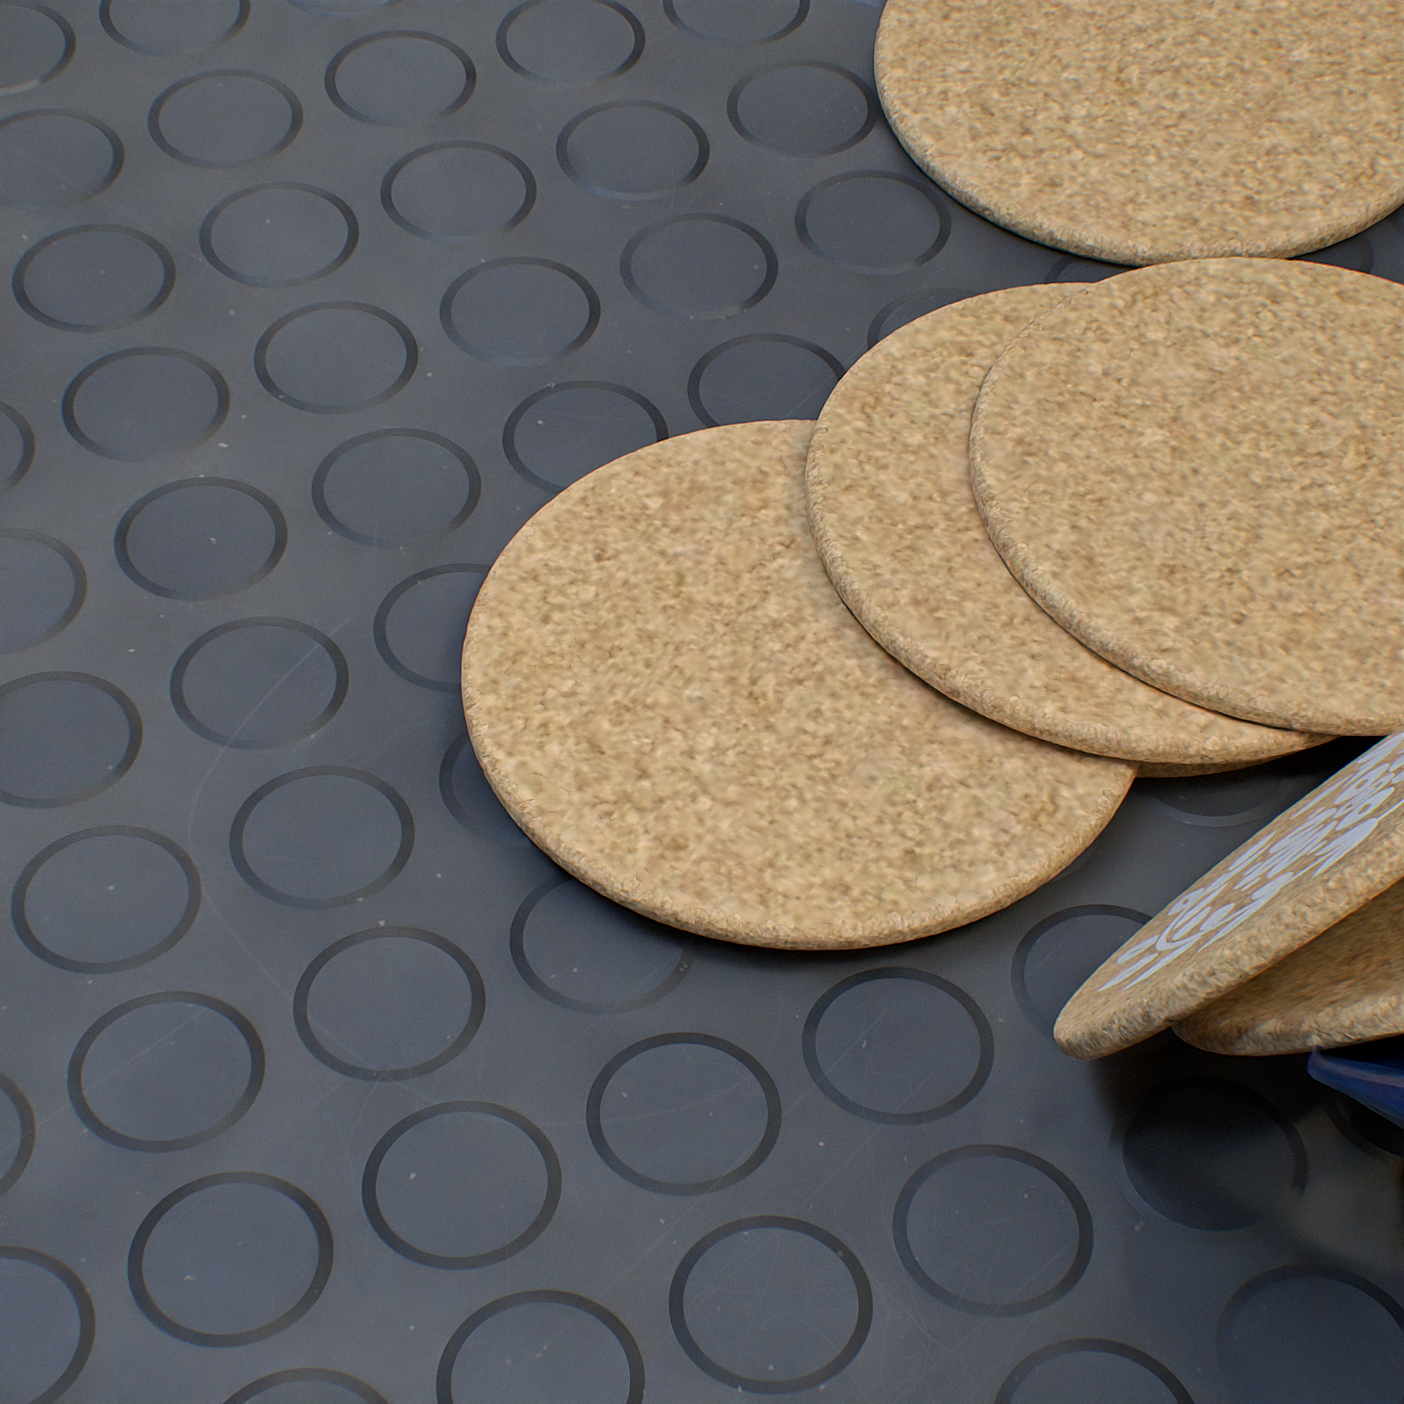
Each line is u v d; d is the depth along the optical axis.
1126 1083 0.475
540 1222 0.459
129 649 0.523
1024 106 0.600
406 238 0.584
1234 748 0.495
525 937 0.489
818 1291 0.453
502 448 0.552
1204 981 0.412
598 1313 0.450
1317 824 0.455
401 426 0.555
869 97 0.609
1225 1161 0.467
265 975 0.484
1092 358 0.540
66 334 0.567
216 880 0.495
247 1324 0.448
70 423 0.554
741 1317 0.450
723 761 0.498
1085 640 0.503
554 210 0.589
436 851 0.499
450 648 0.524
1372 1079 0.407
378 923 0.490
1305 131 0.597
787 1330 0.449
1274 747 0.497
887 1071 0.475
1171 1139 0.469
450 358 0.565
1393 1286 0.455
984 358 0.546
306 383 0.561
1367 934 0.443
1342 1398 0.444
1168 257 0.578
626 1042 0.478
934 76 0.605
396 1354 0.446
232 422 0.555
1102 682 0.500
